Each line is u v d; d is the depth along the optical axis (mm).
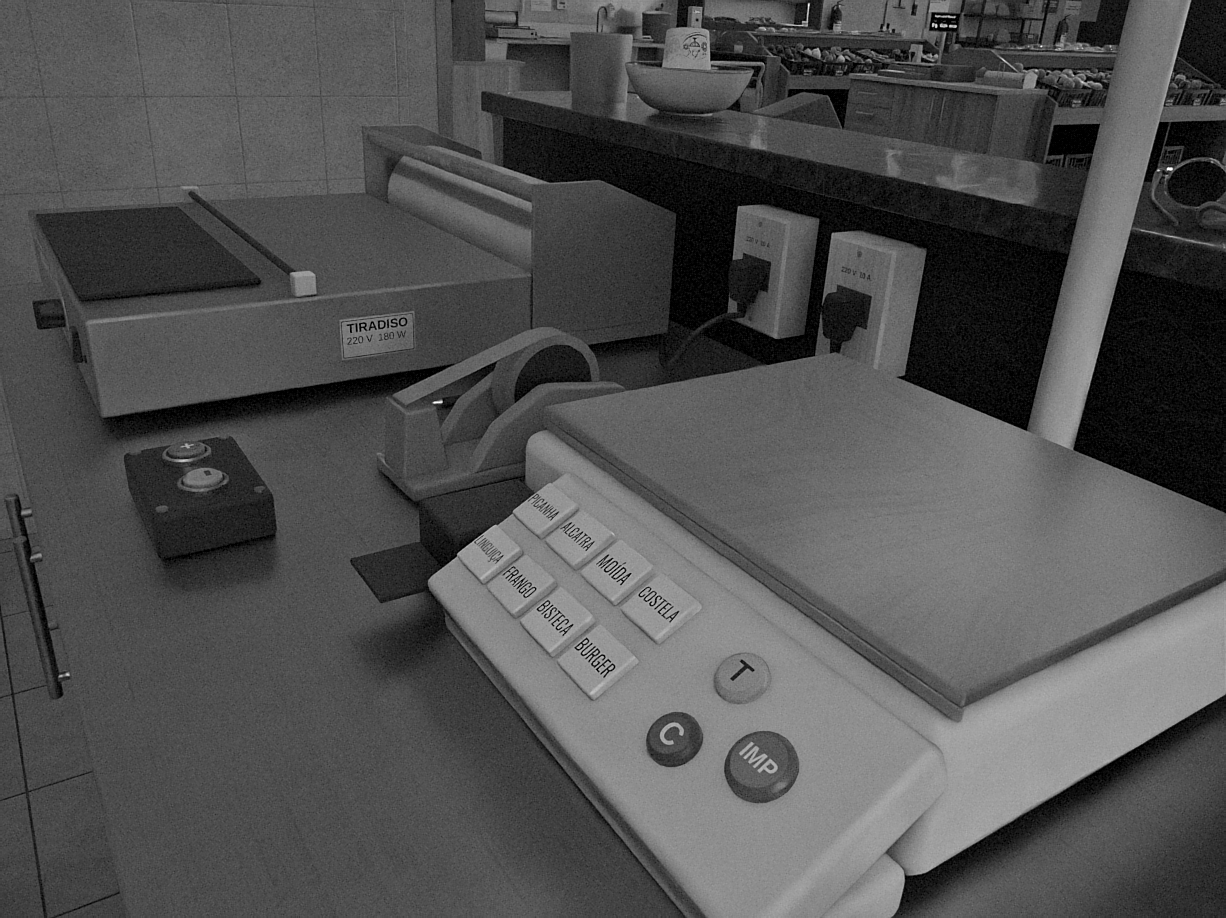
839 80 9134
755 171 1021
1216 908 445
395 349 973
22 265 2220
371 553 633
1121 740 496
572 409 657
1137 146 597
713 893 387
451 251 1097
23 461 797
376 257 1056
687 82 1236
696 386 709
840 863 383
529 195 1015
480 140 7170
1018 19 14794
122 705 534
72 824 1613
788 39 9437
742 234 1039
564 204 1016
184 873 435
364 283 959
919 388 728
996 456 620
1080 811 496
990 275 846
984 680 407
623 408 663
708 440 621
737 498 549
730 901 382
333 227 1180
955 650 426
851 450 617
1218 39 8049
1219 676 539
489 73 7019
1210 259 663
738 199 1100
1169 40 573
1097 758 487
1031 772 450
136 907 418
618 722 463
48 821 1616
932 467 600
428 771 500
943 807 415
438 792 487
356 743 516
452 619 590
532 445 655
